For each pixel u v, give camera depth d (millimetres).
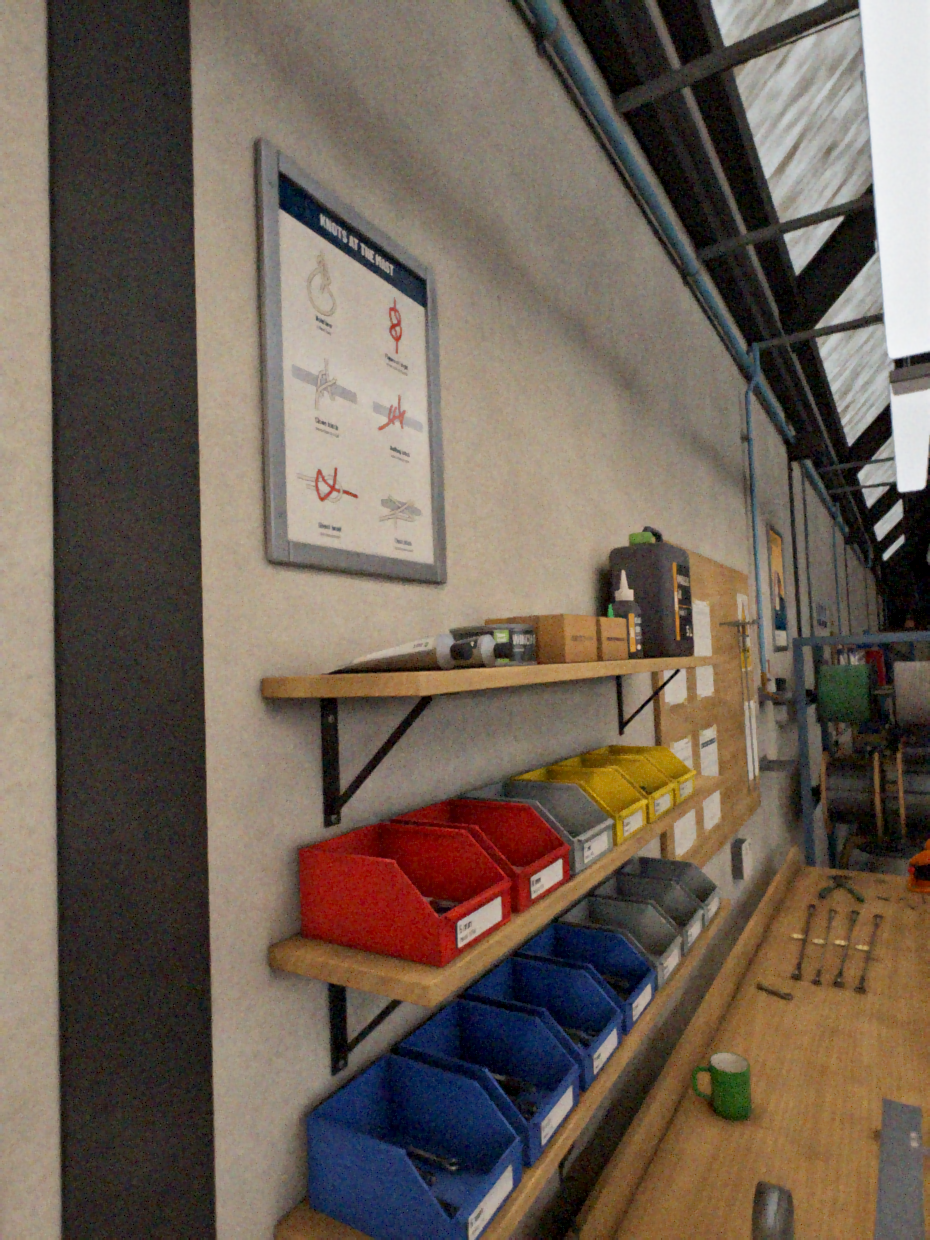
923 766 3296
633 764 1345
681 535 2195
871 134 1034
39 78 584
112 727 596
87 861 572
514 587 1240
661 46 1843
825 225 4540
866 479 10994
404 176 1026
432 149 1094
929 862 2796
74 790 567
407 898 683
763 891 2970
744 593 2900
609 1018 1038
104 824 586
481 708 1122
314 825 799
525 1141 786
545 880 851
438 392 1047
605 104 1813
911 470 2917
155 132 666
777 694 3087
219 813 692
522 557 1273
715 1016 1822
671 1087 1491
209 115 731
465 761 1073
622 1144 1277
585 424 1569
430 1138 821
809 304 4401
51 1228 541
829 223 4604
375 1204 695
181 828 646
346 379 884
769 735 3306
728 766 2476
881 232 1234
